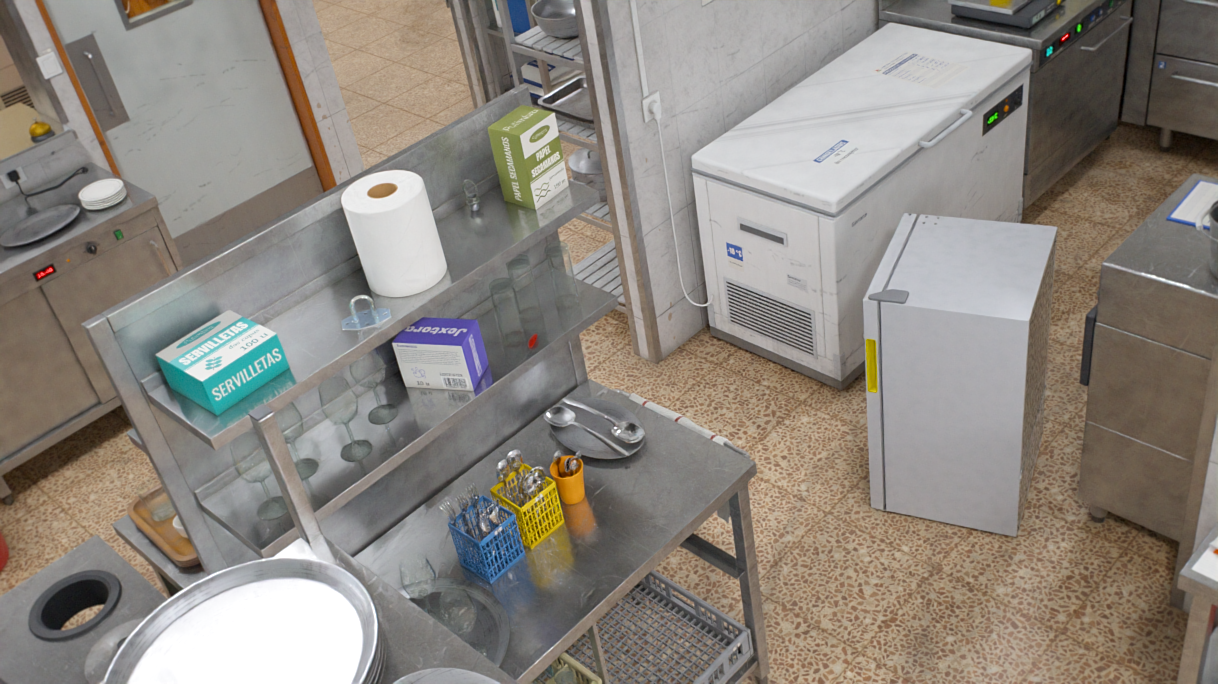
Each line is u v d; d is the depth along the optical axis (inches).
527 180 108.49
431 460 121.04
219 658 68.98
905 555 152.44
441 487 123.36
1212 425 124.57
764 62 184.60
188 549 120.40
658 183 175.92
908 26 195.88
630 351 193.64
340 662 67.47
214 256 96.28
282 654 68.53
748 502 123.65
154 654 69.92
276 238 99.48
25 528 180.47
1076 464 160.82
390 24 320.08
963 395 141.80
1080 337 181.01
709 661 143.78
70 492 185.57
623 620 141.74
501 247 105.82
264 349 93.53
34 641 114.70
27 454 183.34
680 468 120.53
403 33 313.98
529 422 129.84
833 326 170.48
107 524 178.58
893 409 147.33
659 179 175.79
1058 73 192.73
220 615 71.57
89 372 186.10
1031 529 153.08
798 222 164.43
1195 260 128.55
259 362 93.55
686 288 189.18
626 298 186.19
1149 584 144.09
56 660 112.42
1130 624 140.05
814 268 166.97
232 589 73.09
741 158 170.03
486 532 109.70
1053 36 185.47
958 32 192.30
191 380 91.64
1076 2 191.85
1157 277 127.19
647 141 171.18
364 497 116.20
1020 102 184.81
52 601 119.07
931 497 153.39
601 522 116.15
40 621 116.32
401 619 71.89
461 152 110.77
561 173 111.53
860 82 183.00
